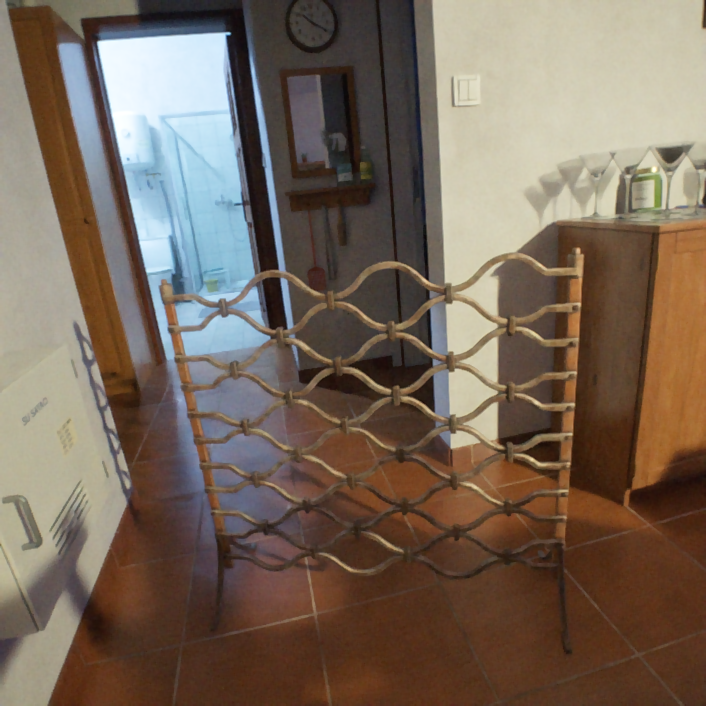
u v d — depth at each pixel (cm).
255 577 128.8
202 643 109.5
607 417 142.6
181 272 571.8
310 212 242.1
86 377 139.4
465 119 136.9
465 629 106.8
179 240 568.2
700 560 117.4
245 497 165.9
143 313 312.3
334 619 113.1
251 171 312.4
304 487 168.5
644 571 116.5
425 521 144.6
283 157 231.5
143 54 502.6
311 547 115.1
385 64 225.4
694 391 131.7
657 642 97.6
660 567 117.0
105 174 271.3
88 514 97.2
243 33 278.3
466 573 111.4
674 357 126.3
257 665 102.9
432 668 98.4
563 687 91.2
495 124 139.2
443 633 106.4
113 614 119.9
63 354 97.9
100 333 262.4
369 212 248.4
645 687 88.9
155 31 272.9
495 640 103.2
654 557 120.4
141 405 257.9
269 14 211.6
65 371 97.6
